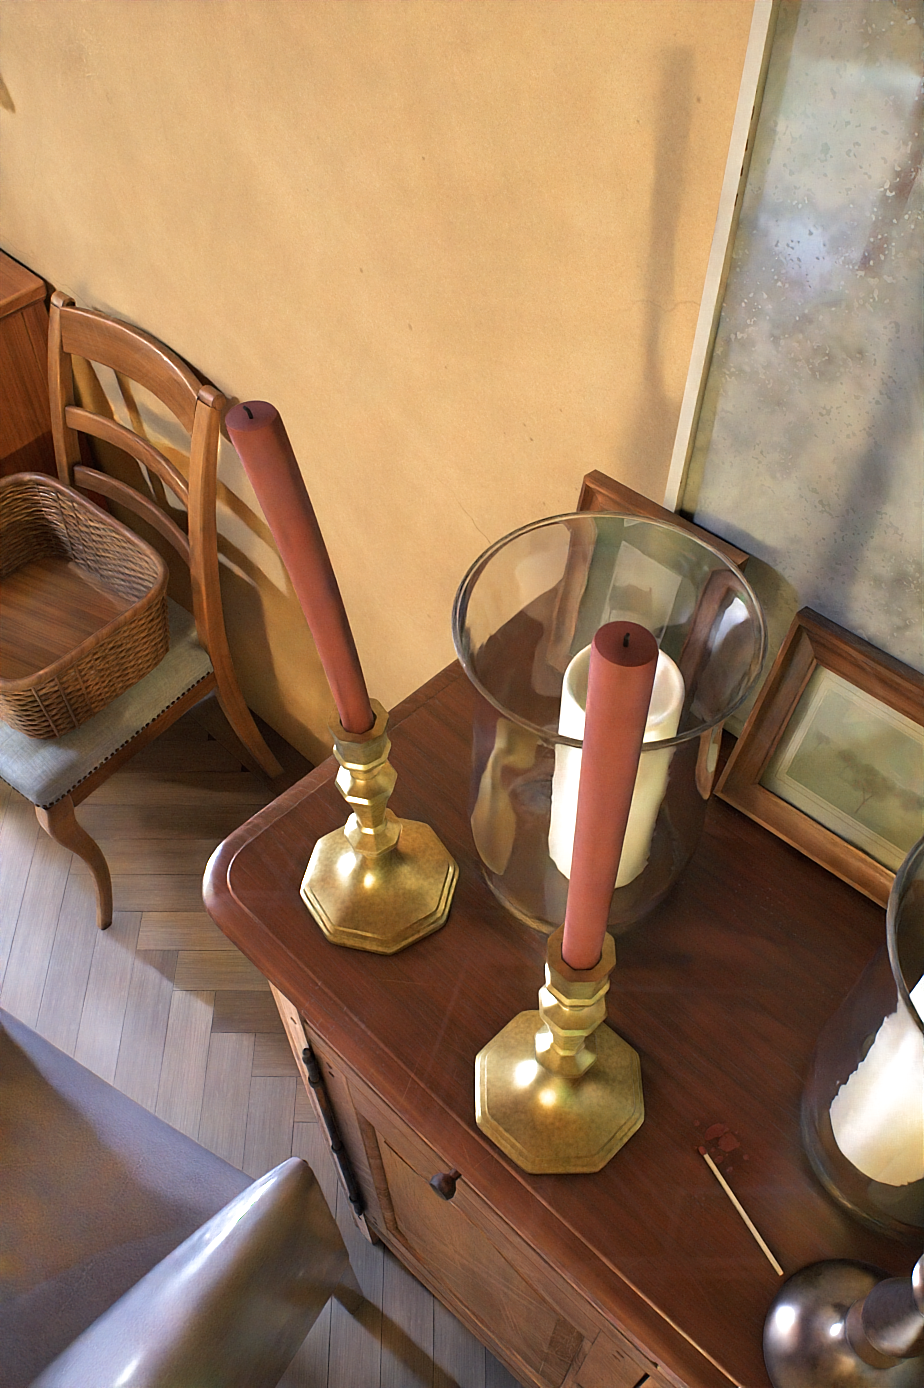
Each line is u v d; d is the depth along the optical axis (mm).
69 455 1946
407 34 997
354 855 920
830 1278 732
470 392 1244
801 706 914
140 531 2290
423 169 1089
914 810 881
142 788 2303
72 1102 1449
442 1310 1714
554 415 1165
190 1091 1925
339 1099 1181
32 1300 1267
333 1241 1339
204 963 2071
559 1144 792
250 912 923
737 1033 860
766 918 919
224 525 1956
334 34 1063
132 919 2124
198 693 1964
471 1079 839
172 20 1230
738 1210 777
